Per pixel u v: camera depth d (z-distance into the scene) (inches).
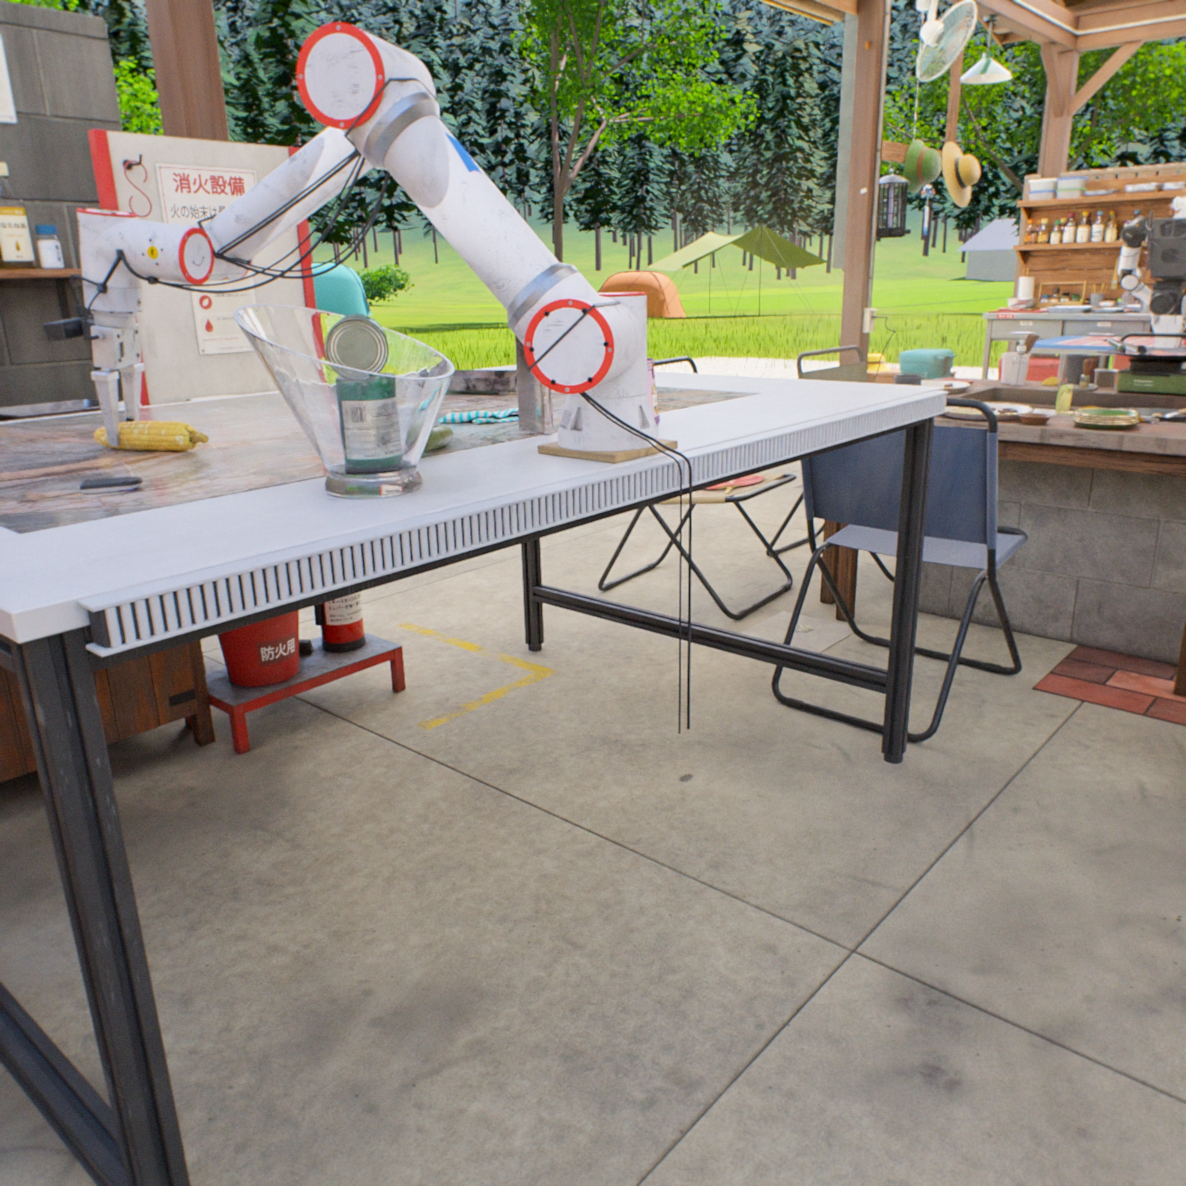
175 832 85.51
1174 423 110.76
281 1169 52.76
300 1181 52.03
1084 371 141.51
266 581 36.55
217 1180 52.20
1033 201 276.25
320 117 47.60
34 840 84.75
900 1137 53.88
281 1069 59.48
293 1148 54.03
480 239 48.04
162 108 96.72
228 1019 63.62
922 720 103.63
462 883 77.40
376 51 46.01
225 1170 52.78
